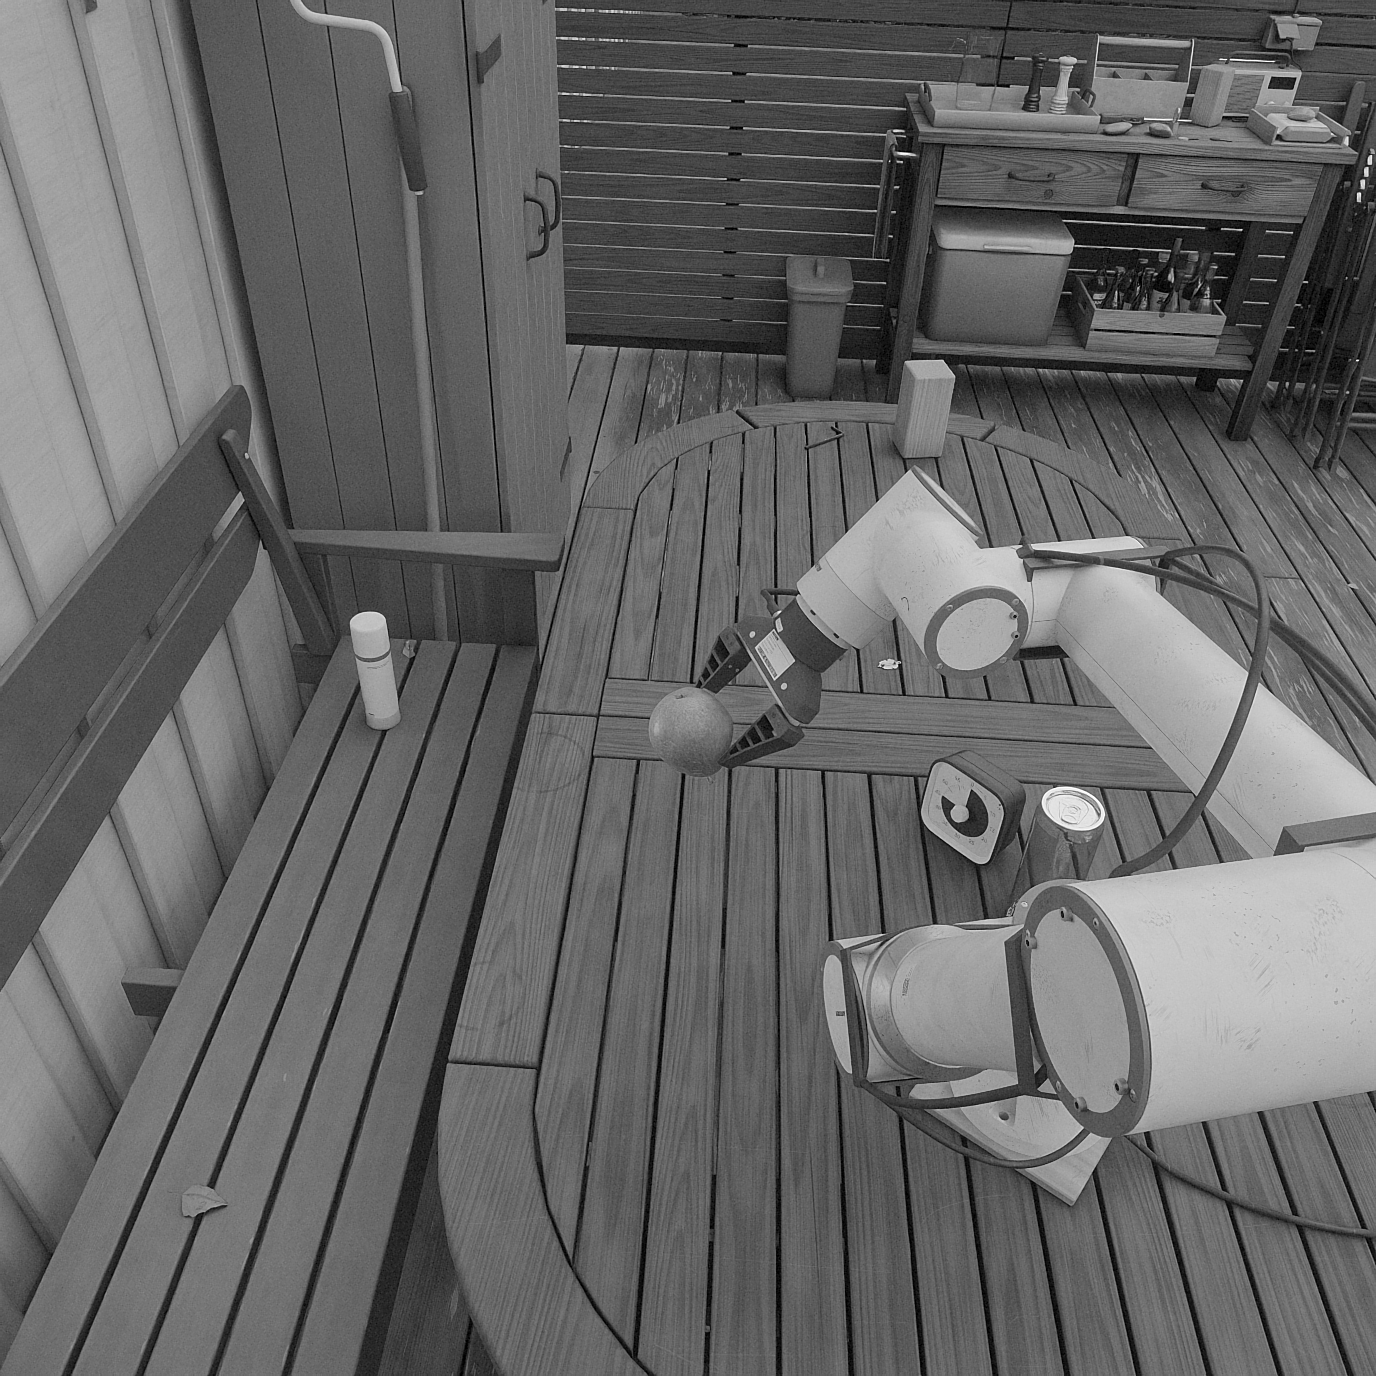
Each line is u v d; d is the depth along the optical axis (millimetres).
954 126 3320
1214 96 3367
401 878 1720
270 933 1636
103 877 1782
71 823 1470
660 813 1378
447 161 1894
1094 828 1135
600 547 1815
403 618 2463
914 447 2049
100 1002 1749
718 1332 933
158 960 1980
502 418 2170
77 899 1668
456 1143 1051
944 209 3721
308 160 1905
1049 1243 996
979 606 860
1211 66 3361
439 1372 1606
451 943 1631
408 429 2193
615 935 1260
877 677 1587
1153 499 3513
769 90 3684
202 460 1854
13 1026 1527
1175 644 786
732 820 1372
